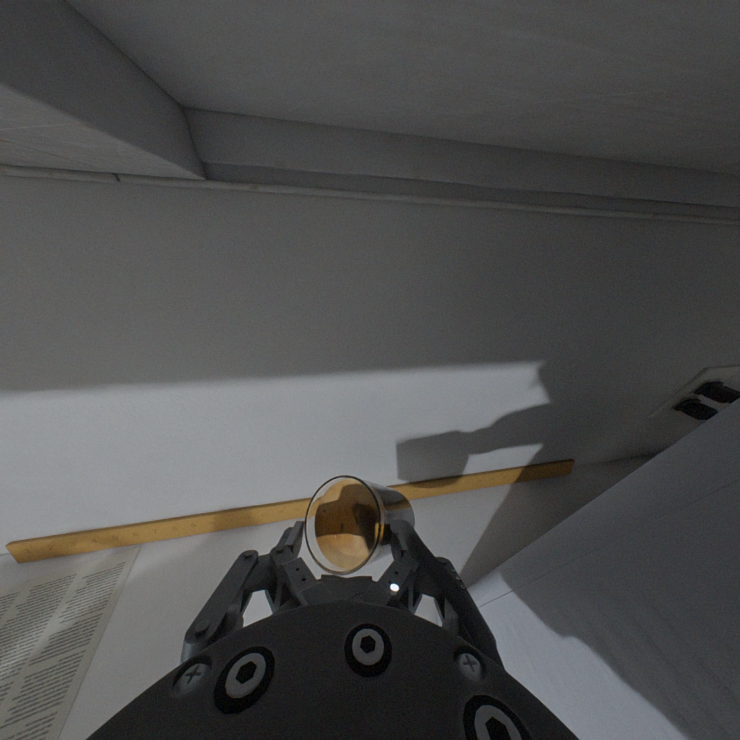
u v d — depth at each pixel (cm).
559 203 16.1
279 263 15.4
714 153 12.8
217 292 15.8
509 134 11.6
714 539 6.4
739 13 5.2
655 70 7.0
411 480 38.1
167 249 13.9
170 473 26.6
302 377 21.5
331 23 5.9
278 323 17.9
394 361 22.2
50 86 5.2
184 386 19.9
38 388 17.8
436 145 12.6
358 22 5.8
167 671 23.2
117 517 30.2
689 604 7.0
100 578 29.0
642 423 39.8
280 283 16.2
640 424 40.0
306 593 10.7
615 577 8.8
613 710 9.2
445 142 12.6
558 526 11.7
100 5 5.6
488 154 13.3
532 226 16.7
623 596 8.6
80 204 12.1
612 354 27.1
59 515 27.8
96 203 12.2
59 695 21.7
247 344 18.5
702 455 6.7
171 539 32.9
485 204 14.9
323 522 20.0
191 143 10.9
